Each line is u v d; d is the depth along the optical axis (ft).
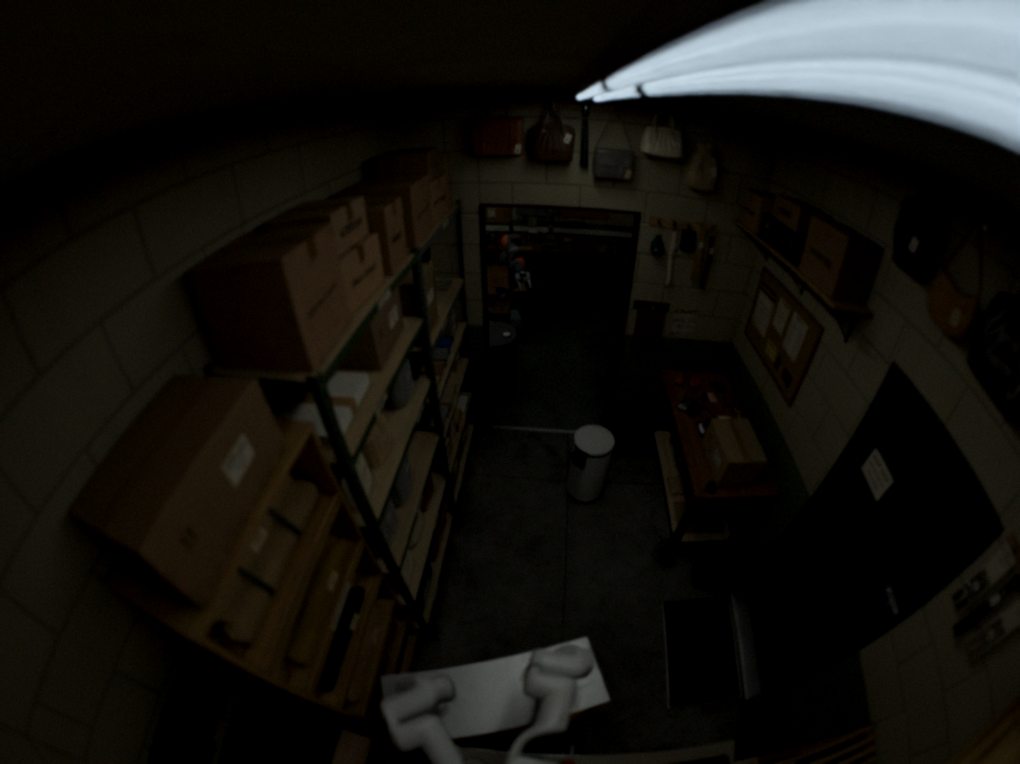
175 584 1.832
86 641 1.582
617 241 17.100
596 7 1.161
